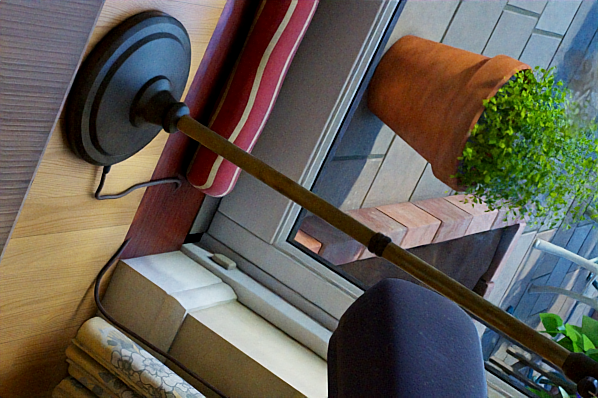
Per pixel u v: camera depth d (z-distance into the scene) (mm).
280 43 1976
